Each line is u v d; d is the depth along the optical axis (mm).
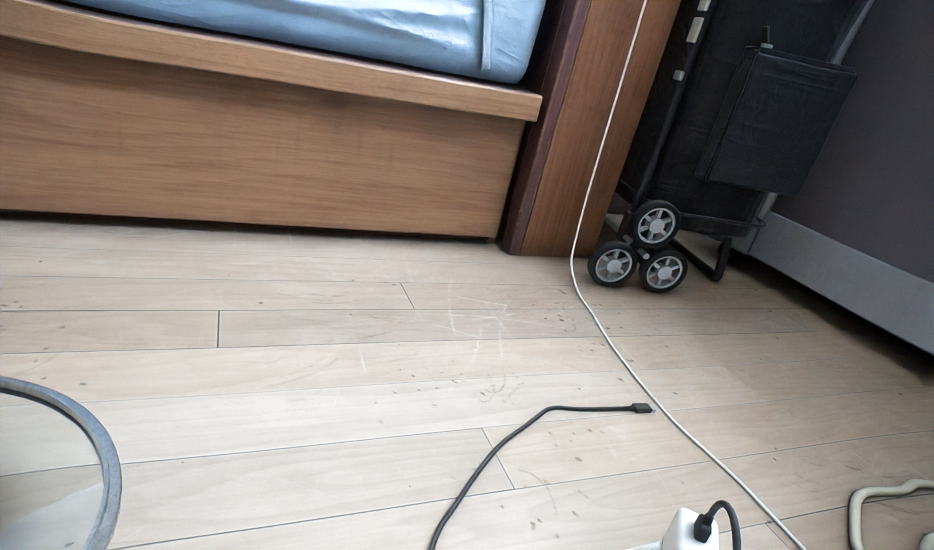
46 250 657
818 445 618
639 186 931
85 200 714
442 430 513
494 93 803
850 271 921
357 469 450
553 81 833
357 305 689
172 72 680
